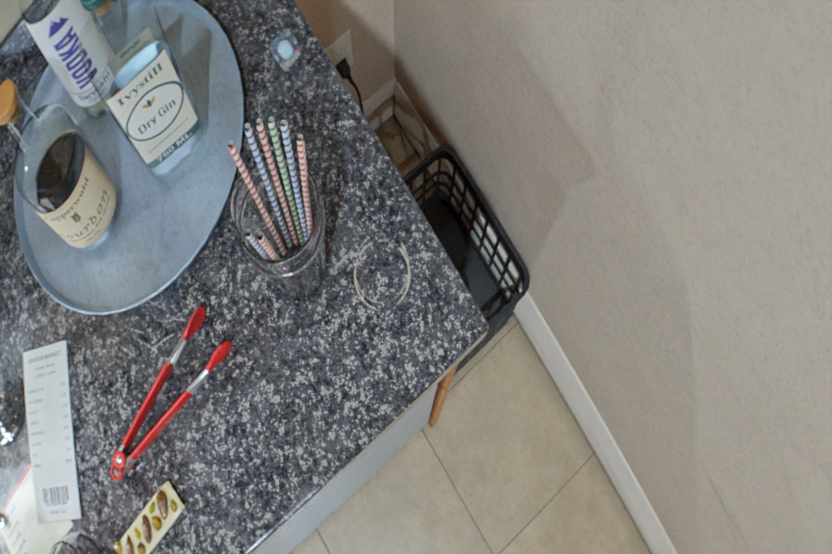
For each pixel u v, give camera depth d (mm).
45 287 705
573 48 876
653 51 718
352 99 777
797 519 817
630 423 1326
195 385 679
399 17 1430
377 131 1770
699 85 669
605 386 1364
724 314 825
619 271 1068
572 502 1551
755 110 597
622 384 1273
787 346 709
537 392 1613
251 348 709
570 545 1527
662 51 702
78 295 718
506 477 1566
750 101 599
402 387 700
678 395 1063
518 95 1102
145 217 740
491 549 1527
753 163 639
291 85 781
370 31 1438
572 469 1569
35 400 690
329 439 688
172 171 753
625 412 1324
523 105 1104
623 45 768
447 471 1570
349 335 713
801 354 684
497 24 1043
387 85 1663
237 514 669
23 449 677
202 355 707
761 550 978
